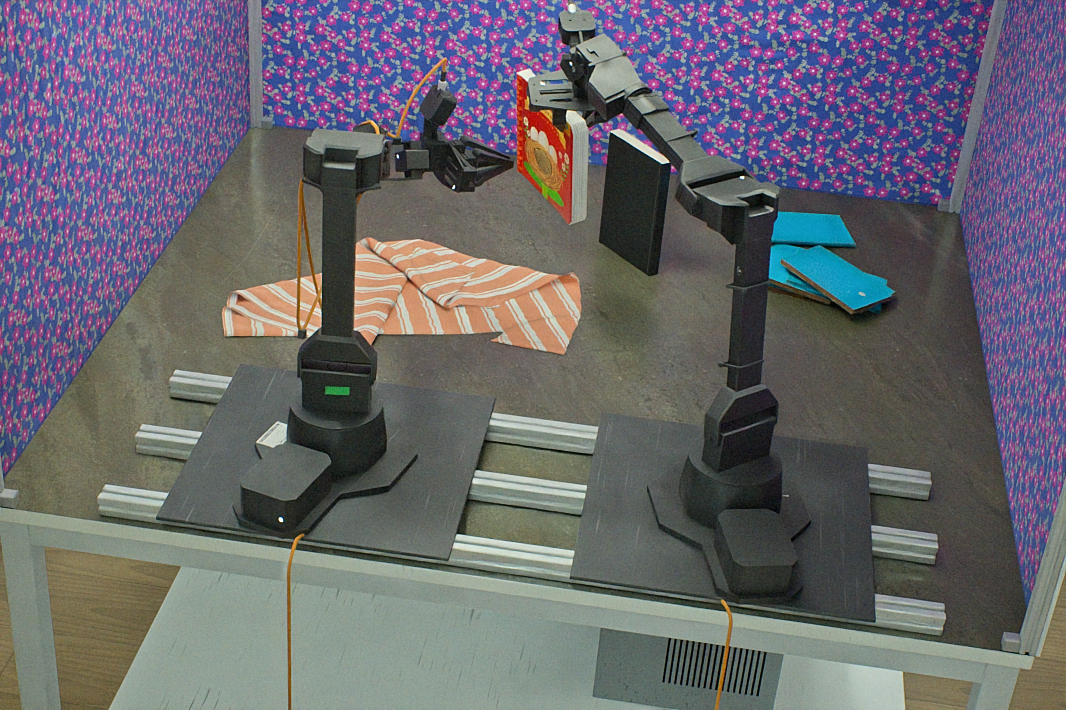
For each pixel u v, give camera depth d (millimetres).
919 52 3022
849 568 2164
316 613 3068
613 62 2218
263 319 2657
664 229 3017
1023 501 2278
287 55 3201
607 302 2780
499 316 2714
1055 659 3448
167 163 2787
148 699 2854
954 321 2802
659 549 2172
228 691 2883
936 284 2908
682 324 2735
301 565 2206
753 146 3161
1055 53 2462
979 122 3053
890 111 3087
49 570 3479
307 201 3019
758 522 2145
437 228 2963
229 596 3092
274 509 2132
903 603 2123
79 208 2414
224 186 3048
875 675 3024
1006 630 2137
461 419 2396
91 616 3368
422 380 2543
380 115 3238
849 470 2351
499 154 2527
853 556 2186
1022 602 2187
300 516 2150
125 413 2418
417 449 2326
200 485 2224
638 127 2181
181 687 2884
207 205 2980
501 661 2991
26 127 2187
